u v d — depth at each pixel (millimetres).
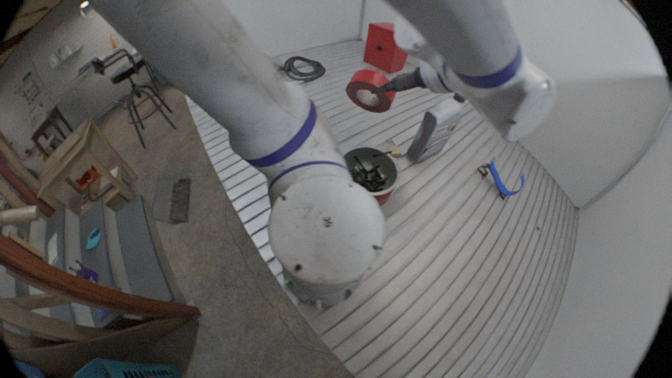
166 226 1269
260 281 1139
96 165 844
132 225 1046
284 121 282
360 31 1312
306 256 247
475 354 381
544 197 664
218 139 736
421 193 643
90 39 1203
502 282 480
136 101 2195
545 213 617
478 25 93
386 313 452
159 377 567
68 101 1452
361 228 270
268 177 357
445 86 362
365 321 452
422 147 649
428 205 620
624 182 294
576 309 301
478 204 643
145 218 1093
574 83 429
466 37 106
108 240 852
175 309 770
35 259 149
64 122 1526
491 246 547
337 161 356
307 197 291
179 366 782
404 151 737
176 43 146
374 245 263
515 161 783
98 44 1379
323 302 427
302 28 1081
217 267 1159
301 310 452
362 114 838
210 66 184
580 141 519
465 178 687
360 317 447
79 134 720
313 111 319
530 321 401
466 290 476
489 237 563
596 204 487
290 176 324
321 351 943
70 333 289
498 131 187
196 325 949
